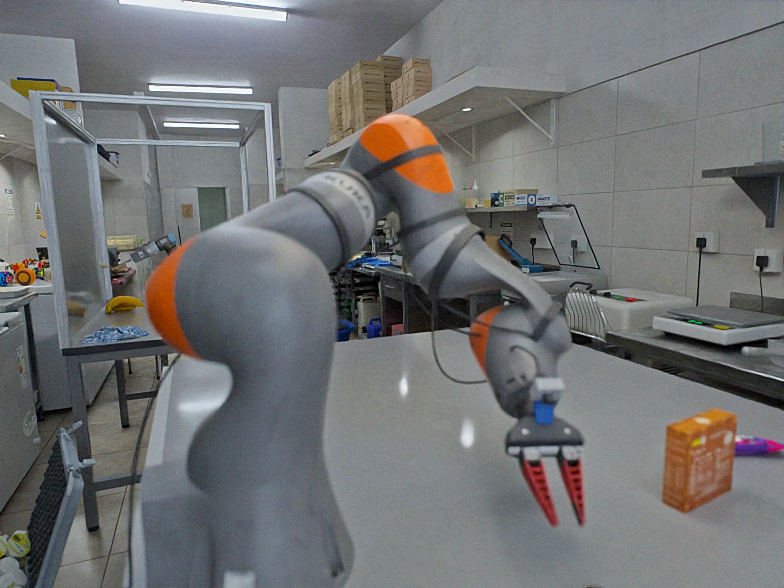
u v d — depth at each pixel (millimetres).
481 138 3816
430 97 3239
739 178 1842
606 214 2715
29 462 2739
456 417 1165
